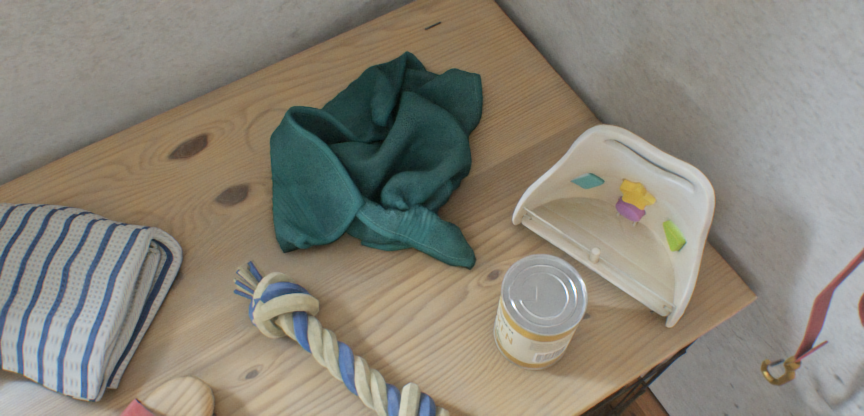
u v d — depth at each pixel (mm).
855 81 508
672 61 685
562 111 837
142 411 609
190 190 794
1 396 681
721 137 673
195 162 812
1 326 665
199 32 815
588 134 621
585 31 797
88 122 831
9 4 666
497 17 916
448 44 895
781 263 681
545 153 808
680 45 663
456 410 665
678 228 673
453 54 886
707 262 735
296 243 706
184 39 811
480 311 713
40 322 662
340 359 648
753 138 634
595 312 710
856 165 543
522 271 619
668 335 697
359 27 912
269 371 688
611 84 799
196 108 852
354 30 910
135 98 841
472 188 787
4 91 737
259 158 813
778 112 592
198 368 691
